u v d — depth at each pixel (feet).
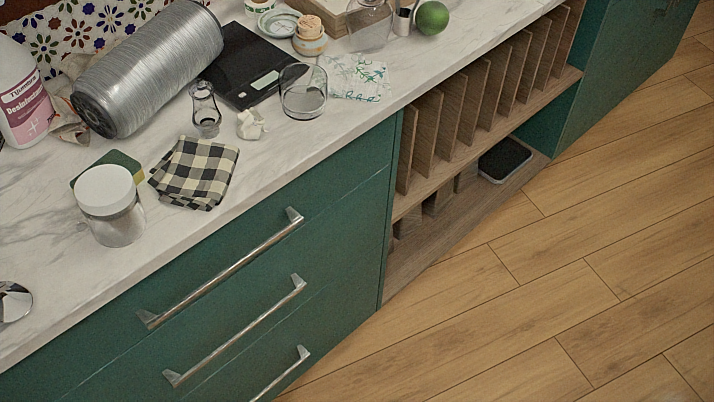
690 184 7.539
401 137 4.742
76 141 3.429
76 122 3.495
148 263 3.042
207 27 3.616
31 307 2.814
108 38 4.008
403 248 6.323
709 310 6.423
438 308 6.347
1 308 2.828
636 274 6.682
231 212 3.287
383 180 4.480
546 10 4.627
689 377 5.944
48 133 3.448
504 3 4.544
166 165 3.390
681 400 5.795
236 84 3.794
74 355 3.150
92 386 3.406
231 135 3.596
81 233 3.119
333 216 4.257
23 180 3.334
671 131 8.124
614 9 5.862
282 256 4.075
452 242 6.390
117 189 2.883
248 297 4.064
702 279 6.666
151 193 3.305
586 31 5.990
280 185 3.467
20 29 3.564
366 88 3.876
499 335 6.174
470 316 6.300
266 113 3.722
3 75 3.138
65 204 3.240
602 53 6.336
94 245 3.083
